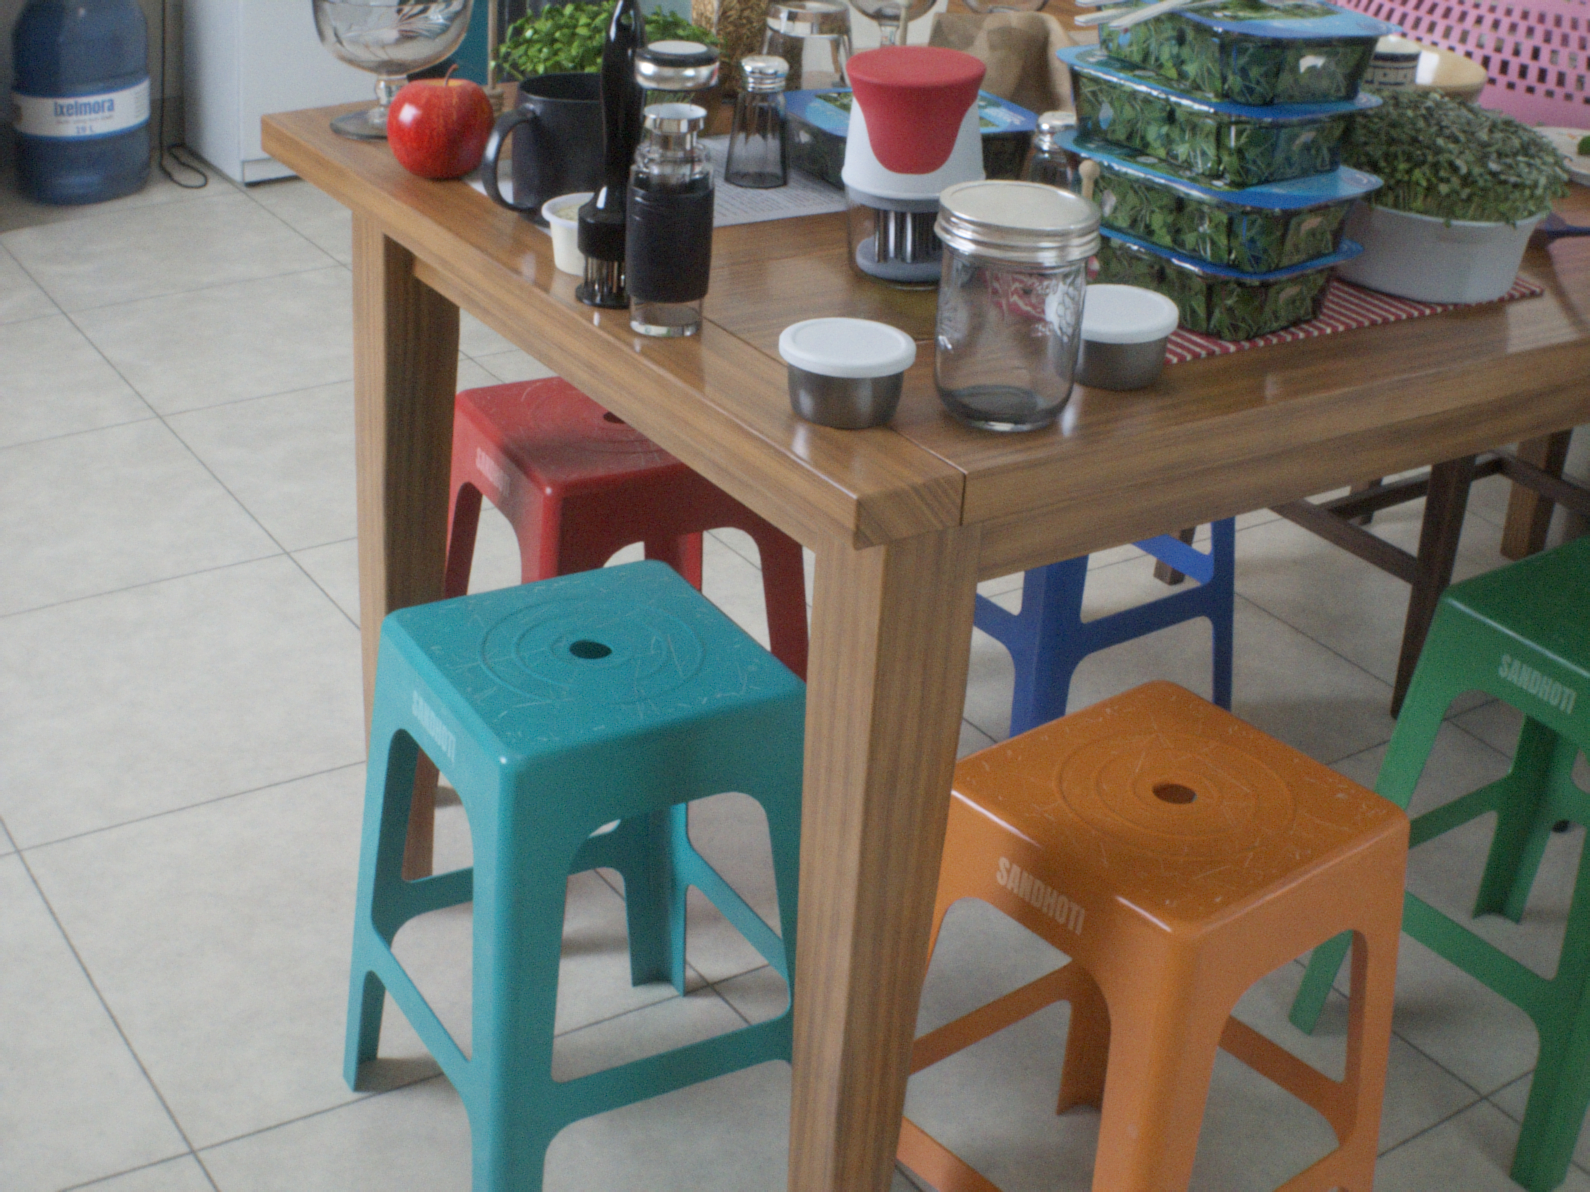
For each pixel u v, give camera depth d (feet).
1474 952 5.919
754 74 5.189
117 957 6.426
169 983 6.339
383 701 5.391
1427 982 6.736
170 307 11.434
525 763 4.811
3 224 12.630
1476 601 5.800
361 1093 5.977
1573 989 5.652
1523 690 5.678
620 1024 6.349
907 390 4.184
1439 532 7.864
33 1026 6.088
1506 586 5.897
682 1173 5.788
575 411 6.567
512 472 6.286
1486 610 5.761
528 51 5.188
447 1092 6.014
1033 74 5.967
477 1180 5.244
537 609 5.428
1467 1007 6.623
